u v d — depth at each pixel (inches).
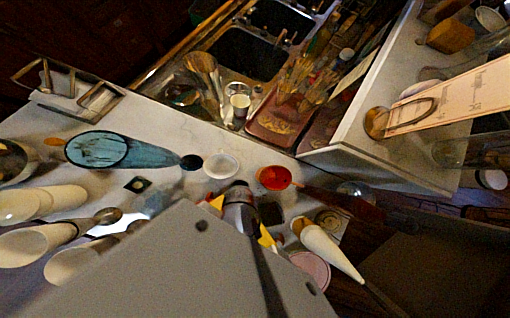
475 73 5.09
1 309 8.45
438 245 38.02
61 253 6.42
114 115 11.41
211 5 45.89
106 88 11.51
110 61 38.25
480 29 11.46
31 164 9.11
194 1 45.07
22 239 6.67
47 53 28.94
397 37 9.97
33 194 7.69
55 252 9.34
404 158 8.14
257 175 10.53
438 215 38.82
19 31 24.81
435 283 31.26
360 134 7.86
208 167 10.36
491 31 11.03
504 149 65.39
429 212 40.96
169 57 17.26
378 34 16.21
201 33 18.61
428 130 8.90
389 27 14.30
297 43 28.90
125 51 39.73
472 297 27.10
